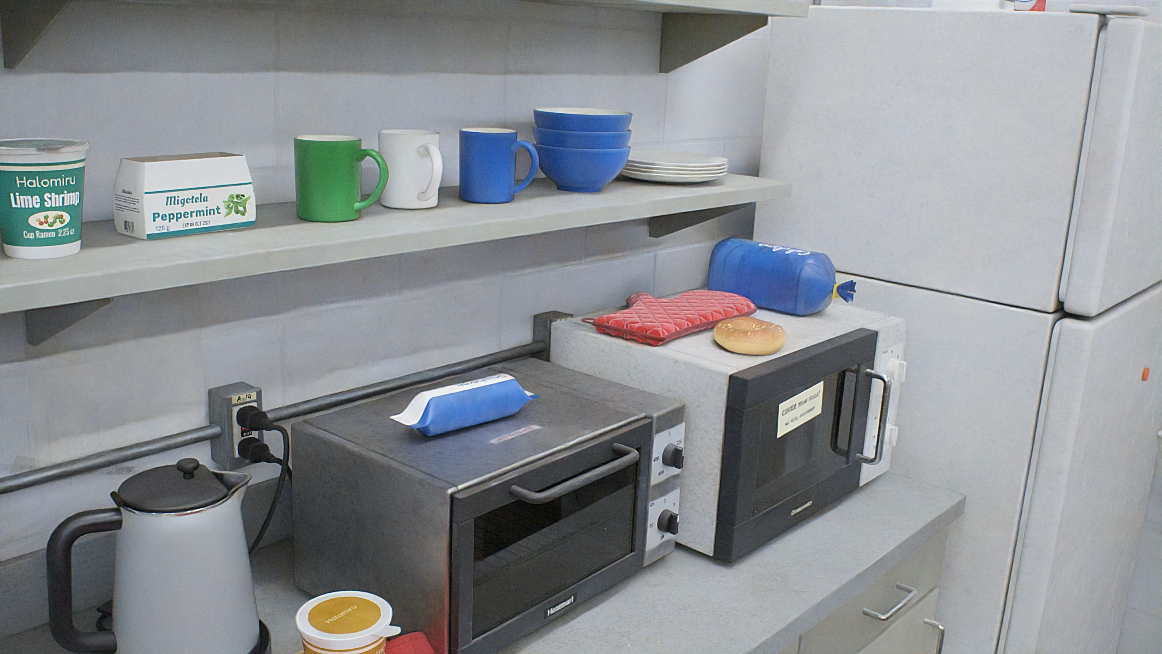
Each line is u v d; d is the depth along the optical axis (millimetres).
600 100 1803
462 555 1110
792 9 1716
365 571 1212
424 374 1588
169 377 1308
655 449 1364
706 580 1417
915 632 1743
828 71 1847
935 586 1786
